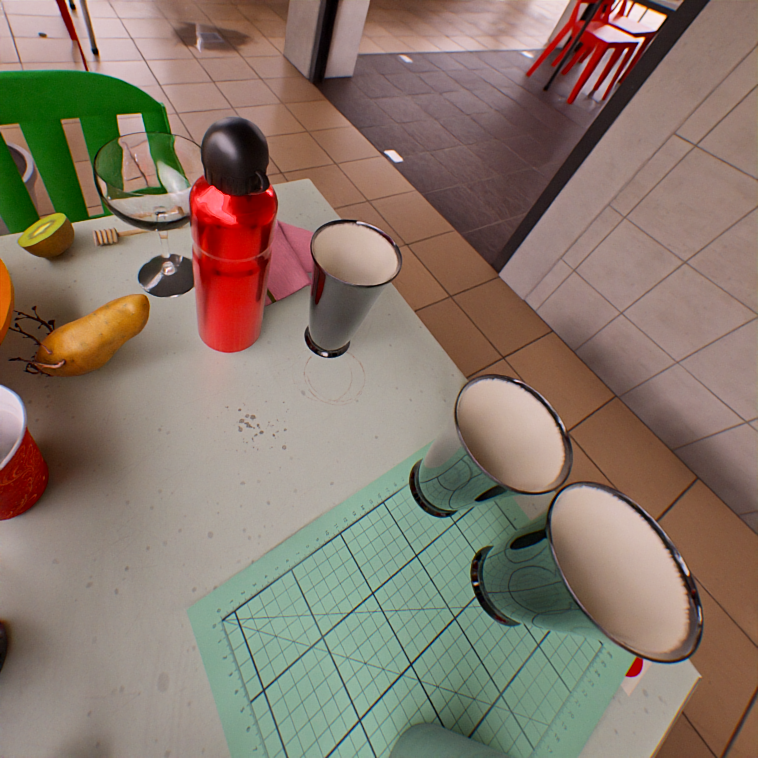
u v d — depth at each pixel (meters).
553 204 1.477
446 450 0.320
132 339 0.453
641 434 1.396
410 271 1.689
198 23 2.891
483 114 2.817
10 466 0.278
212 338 0.442
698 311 1.207
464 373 1.418
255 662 0.305
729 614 1.099
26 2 2.578
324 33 2.462
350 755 0.286
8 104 0.613
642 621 0.263
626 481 1.276
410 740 0.281
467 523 0.393
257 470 0.391
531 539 0.284
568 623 0.262
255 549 0.351
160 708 0.285
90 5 2.737
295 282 0.540
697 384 1.261
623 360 1.426
